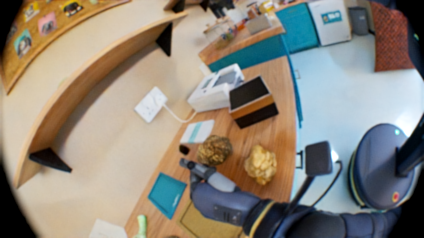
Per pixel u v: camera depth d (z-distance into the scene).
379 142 0.212
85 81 0.236
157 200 0.329
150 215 0.288
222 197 0.130
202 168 0.178
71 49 0.238
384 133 0.197
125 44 0.309
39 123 0.080
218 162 0.309
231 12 1.508
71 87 0.175
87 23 0.276
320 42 1.365
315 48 1.518
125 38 0.286
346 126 0.608
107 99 0.379
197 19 0.880
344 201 0.306
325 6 0.880
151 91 0.497
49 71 0.162
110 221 0.247
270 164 0.194
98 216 0.218
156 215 0.280
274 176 0.211
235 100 0.361
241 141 0.337
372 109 0.441
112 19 0.377
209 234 0.175
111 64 0.339
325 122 0.787
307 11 1.128
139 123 0.476
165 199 0.317
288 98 0.334
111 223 0.245
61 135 0.205
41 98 0.137
